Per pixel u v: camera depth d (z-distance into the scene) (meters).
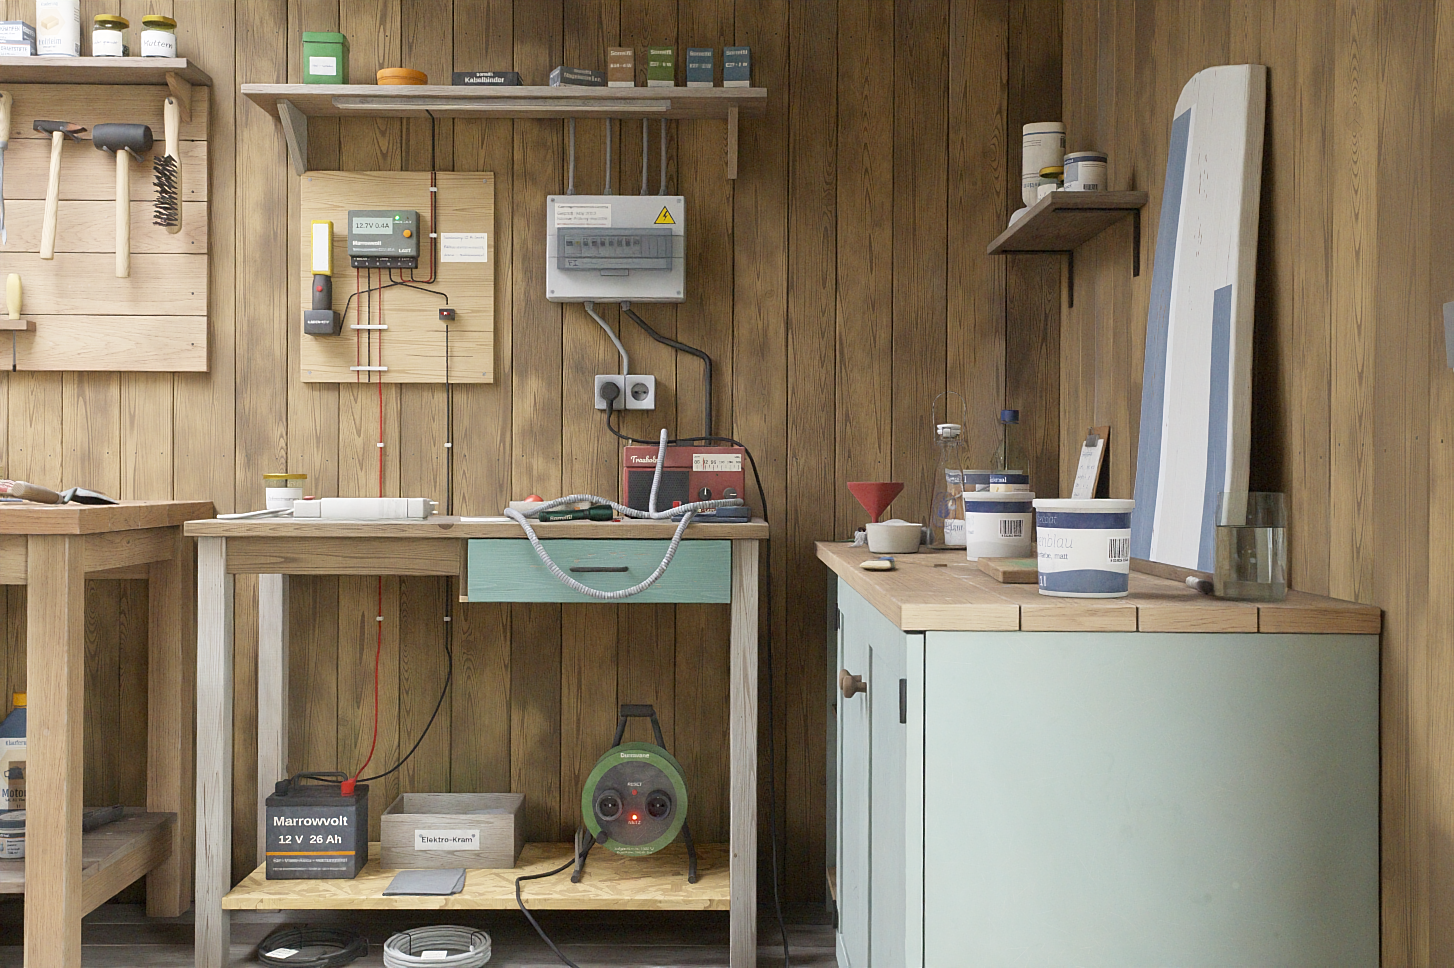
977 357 3.158
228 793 2.765
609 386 3.082
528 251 3.158
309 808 2.850
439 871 2.886
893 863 1.781
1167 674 1.620
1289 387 1.888
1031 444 3.159
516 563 2.715
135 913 3.092
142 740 3.163
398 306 3.145
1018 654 1.620
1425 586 1.525
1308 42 1.838
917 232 3.158
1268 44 1.971
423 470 3.160
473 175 3.144
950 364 3.159
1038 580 1.926
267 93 2.970
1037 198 2.868
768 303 3.158
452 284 3.145
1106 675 1.620
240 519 2.835
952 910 1.621
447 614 3.153
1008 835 1.621
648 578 2.656
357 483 3.160
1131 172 2.621
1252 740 1.620
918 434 3.159
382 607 3.161
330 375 3.146
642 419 3.159
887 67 3.156
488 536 2.712
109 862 2.733
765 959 2.806
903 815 1.638
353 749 3.162
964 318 3.158
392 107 3.001
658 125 3.157
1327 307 1.772
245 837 3.163
